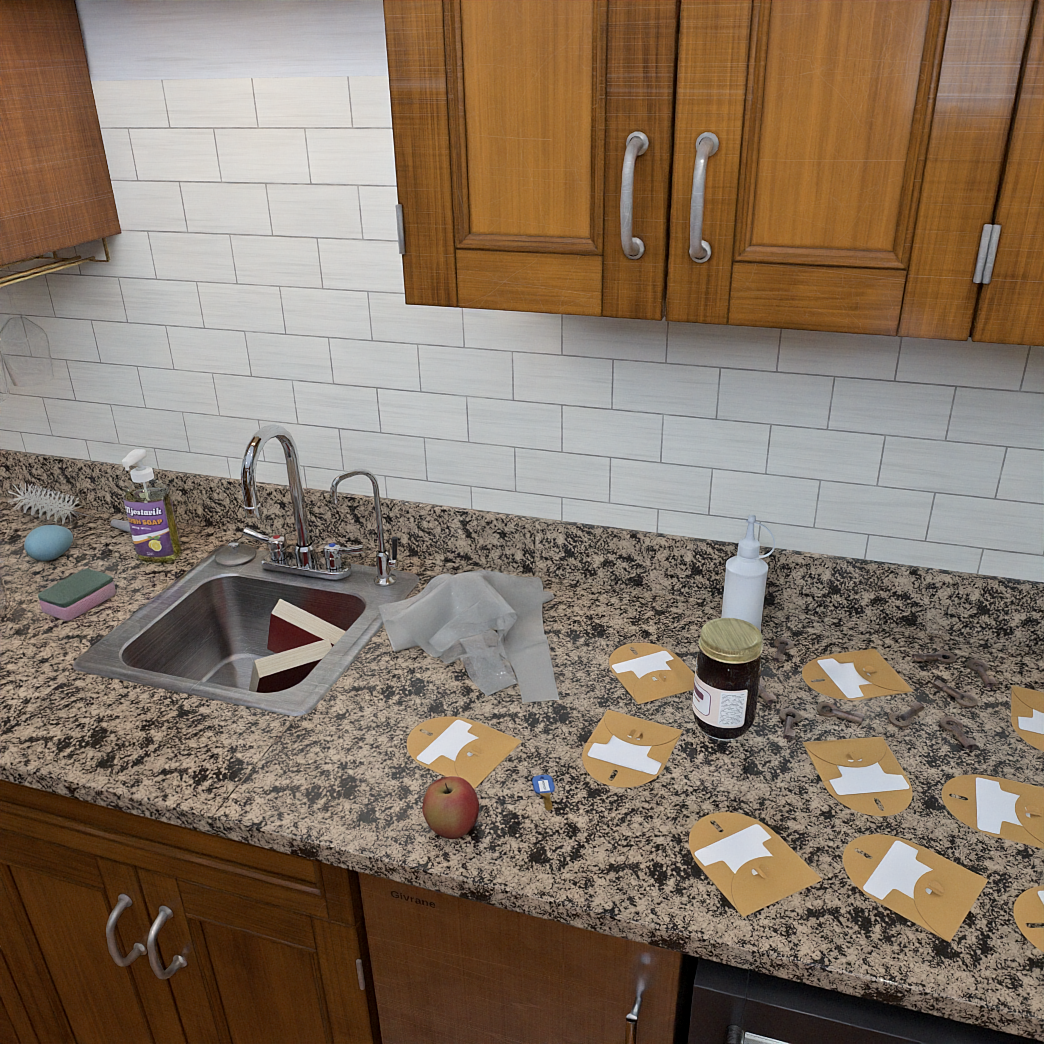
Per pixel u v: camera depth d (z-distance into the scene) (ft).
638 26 2.724
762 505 4.431
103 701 4.059
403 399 4.777
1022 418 3.899
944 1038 2.802
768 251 2.902
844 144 2.718
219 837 3.662
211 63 4.329
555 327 4.356
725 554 4.561
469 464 4.827
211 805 3.487
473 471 4.839
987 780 3.523
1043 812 3.364
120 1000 4.562
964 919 2.972
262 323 4.835
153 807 3.523
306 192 4.438
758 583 4.246
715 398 4.270
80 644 4.456
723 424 4.313
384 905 3.533
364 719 3.923
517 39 2.864
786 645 4.349
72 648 4.427
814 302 2.916
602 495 4.670
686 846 3.270
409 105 3.030
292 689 4.103
